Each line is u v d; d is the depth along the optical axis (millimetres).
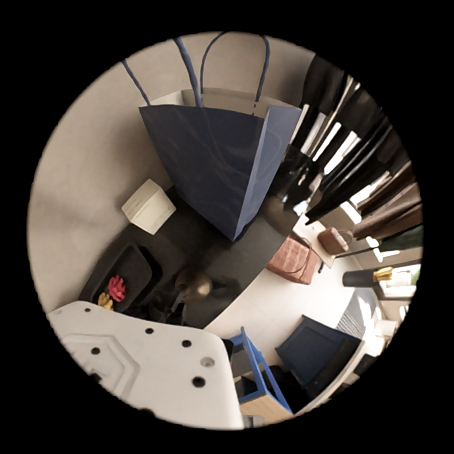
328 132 562
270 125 69
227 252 239
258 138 51
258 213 268
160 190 195
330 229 820
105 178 147
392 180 226
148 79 70
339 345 327
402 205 158
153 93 98
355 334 676
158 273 223
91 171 114
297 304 946
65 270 128
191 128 68
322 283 1000
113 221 220
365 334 623
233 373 540
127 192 211
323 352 382
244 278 222
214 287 217
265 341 829
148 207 193
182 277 193
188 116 59
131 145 148
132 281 211
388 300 573
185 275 195
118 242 243
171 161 142
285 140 90
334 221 1050
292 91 274
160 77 79
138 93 82
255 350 694
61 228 99
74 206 113
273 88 225
